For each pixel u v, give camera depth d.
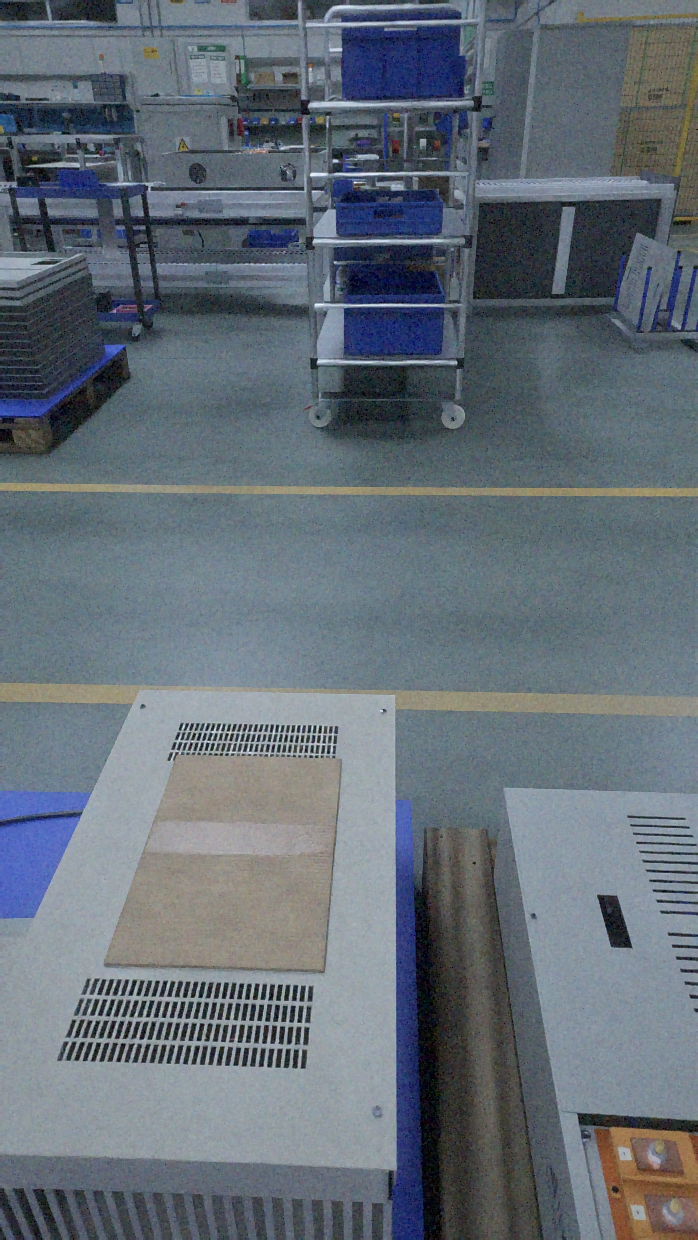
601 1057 0.801
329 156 3.915
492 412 3.640
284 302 5.951
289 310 5.696
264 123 11.325
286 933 0.800
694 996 0.987
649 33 9.845
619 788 1.576
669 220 5.113
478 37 2.730
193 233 6.116
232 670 1.933
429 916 1.161
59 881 0.865
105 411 3.716
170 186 5.213
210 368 4.361
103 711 1.804
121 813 0.948
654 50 9.924
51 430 3.287
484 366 4.326
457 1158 0.895
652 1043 0.813
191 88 11.345
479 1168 0.886
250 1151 0.638
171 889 0.848
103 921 0.820
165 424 3.548
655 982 0.869
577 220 5.150
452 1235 0.836
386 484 2.928
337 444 3.303
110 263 5.599
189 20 10.978
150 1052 0.706
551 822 1.065
